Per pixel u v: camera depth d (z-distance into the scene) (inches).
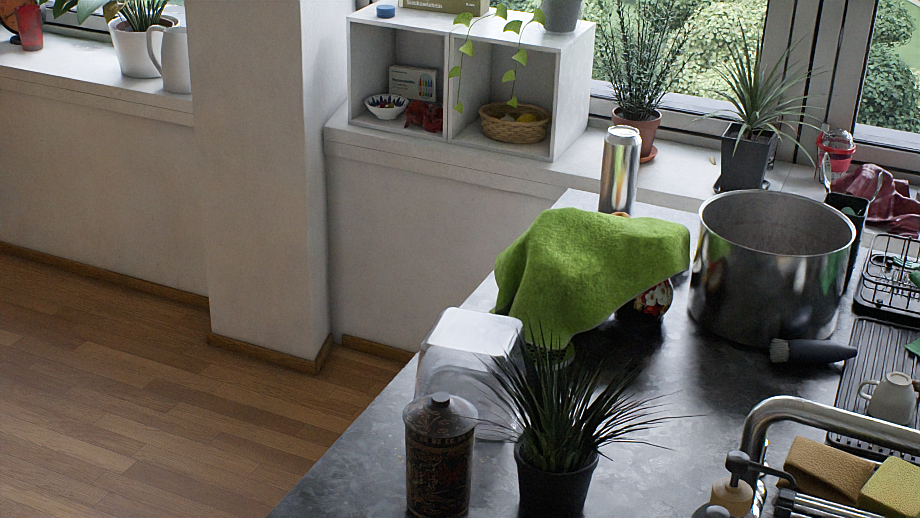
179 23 131.15
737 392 61.07
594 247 64.60
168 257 137.29
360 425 57.52
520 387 52.24
